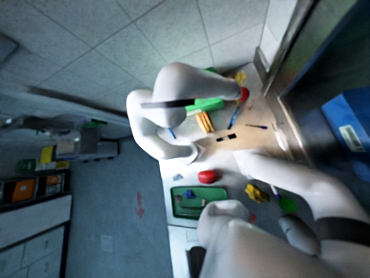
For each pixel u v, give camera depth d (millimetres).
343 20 171
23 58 446
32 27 354
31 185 2015
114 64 518
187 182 599
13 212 1686
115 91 714
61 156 1193
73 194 2337
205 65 585
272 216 446
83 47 430
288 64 313
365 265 127
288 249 137
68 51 438
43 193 2144
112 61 502
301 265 123
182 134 667
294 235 339
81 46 425
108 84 644
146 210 1646
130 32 397
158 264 1432
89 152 1157
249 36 459
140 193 1740
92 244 1890
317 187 217
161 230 1505
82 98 748
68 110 753
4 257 1541
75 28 368
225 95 363
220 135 584
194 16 372
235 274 124
